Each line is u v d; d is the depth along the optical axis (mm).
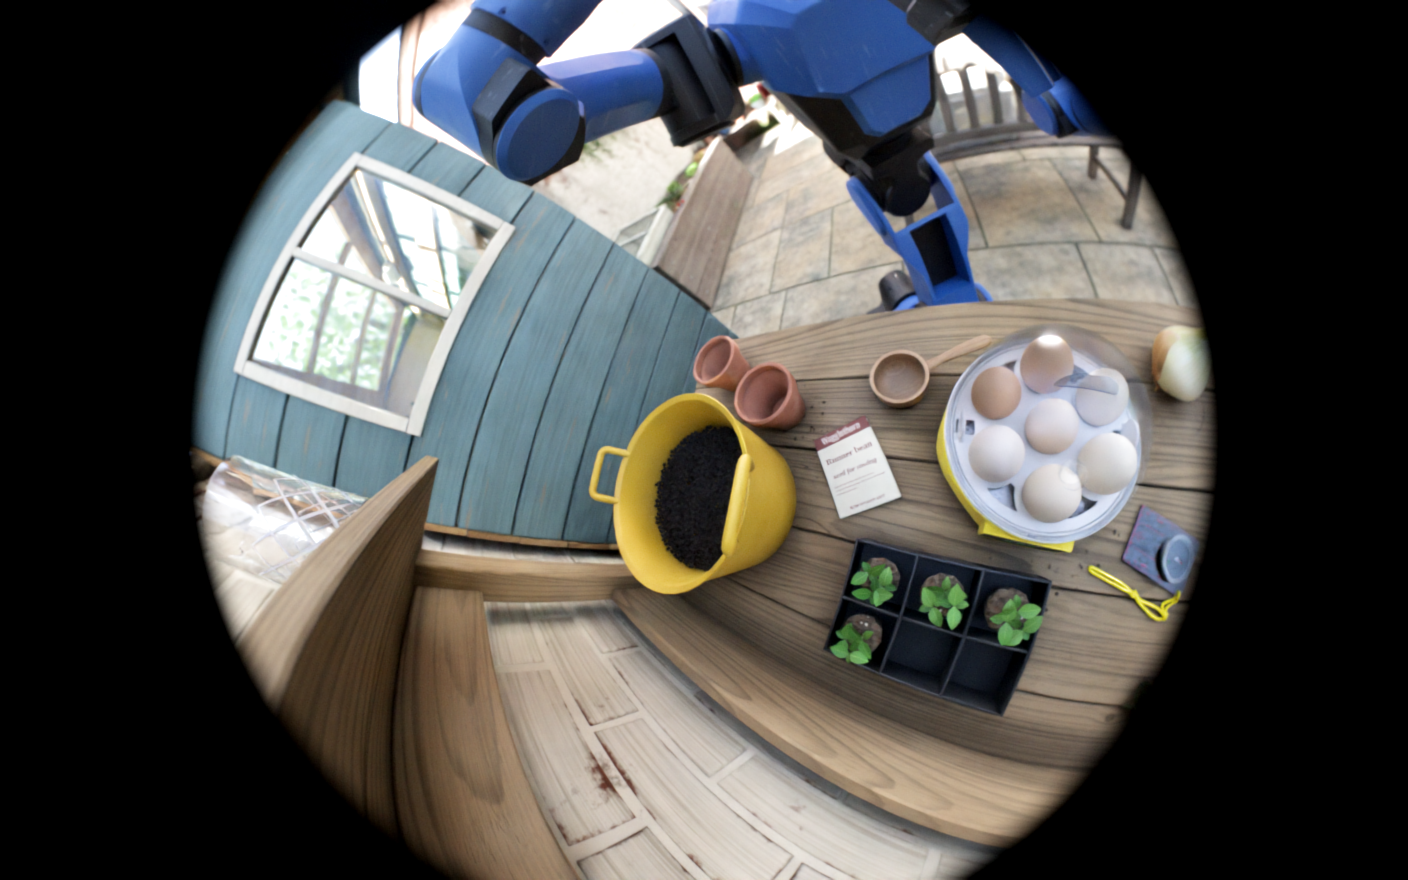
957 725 151
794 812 128
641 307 725
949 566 224
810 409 406
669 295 784
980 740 126
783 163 2185
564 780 130
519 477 546
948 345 280
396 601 143
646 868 67
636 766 166
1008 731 111
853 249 1388
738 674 279
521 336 523
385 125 183
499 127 92
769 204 2123
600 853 72
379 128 177
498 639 277
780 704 231
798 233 1755
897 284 824
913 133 247
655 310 757
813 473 375
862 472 321
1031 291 680
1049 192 546
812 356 427
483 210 407
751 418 399
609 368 689
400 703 93
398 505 131
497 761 95
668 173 2589
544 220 508
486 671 171
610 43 1586
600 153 2004
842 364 386
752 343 532
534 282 524
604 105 151
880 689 224
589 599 402
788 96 214
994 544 199
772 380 408
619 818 108
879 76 149
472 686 148
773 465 339
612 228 2261
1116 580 91
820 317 1453
